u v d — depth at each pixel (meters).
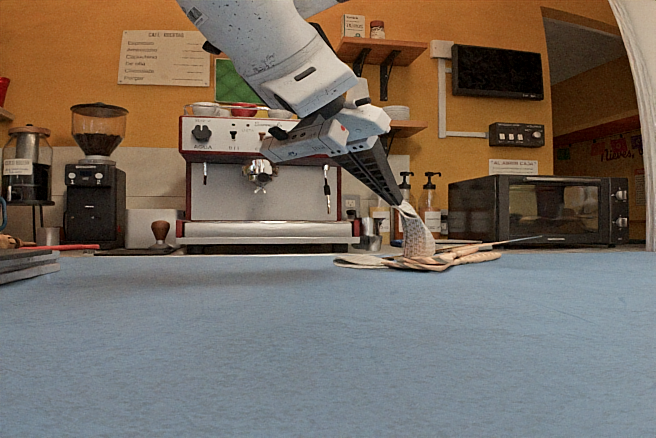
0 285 0.409
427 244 0.606
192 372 0.179
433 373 0.179
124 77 1.616
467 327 0.261
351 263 0.663
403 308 0.320
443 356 0.203
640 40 0.962
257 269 0.605
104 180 1.341
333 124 0.448
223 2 0.391
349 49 1.623
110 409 0.137
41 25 1.555
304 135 0.463
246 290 0.409
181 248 1.436
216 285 0.443
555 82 4.450
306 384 0.167
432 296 0.375
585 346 0.214
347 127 0.506
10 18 1.523
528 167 1.884
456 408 0.143
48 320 0.268
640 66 0.968
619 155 5.539
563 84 4.376
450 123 1.832
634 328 0.244
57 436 0.106
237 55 0.437
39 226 1.559
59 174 1.572
